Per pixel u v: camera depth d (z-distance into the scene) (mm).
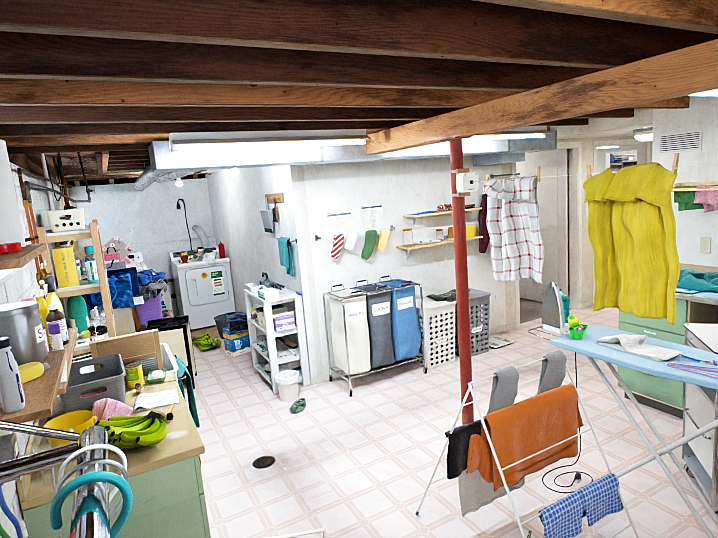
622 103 1792
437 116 2743
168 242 6912
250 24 1150
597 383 3891
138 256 6506
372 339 4140
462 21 1440
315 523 2527
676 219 3623
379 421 3559
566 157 5752
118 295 3931
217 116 2299
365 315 4052
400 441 3260
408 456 3074
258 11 1155
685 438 2072
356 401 3921
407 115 2800
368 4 1289
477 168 4955
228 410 3948
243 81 1553
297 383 4050
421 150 3746
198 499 1720
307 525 2516
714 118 3305
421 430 3382
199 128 2649
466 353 2915
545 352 4647
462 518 2475
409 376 4338
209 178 6958
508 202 2456
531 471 2039
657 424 3211
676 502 2464
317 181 4133
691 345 2505
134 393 2217
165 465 1644
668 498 2498
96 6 999
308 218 4132
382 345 4121
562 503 1895
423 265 4766
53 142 2676
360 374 4477
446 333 4674
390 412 3685
